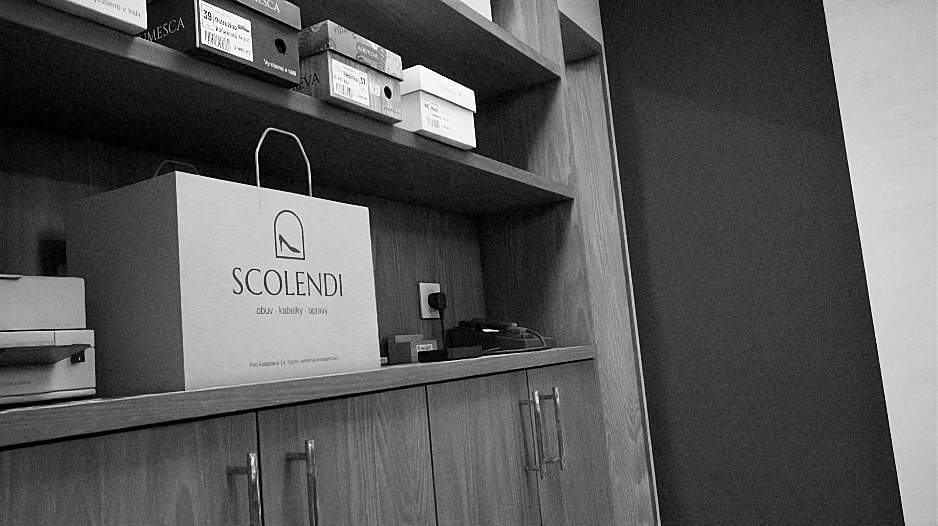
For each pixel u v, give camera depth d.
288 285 0.991
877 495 2.611
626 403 2.980
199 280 0.866
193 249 0.865
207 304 0.871
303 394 0.963
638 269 3.106
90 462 0.725
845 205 2.715
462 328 1.791
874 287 2.573
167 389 0.843
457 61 1.760
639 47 3.159
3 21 0.721
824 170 2.758
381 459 1.099
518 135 1.986
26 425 0.666
